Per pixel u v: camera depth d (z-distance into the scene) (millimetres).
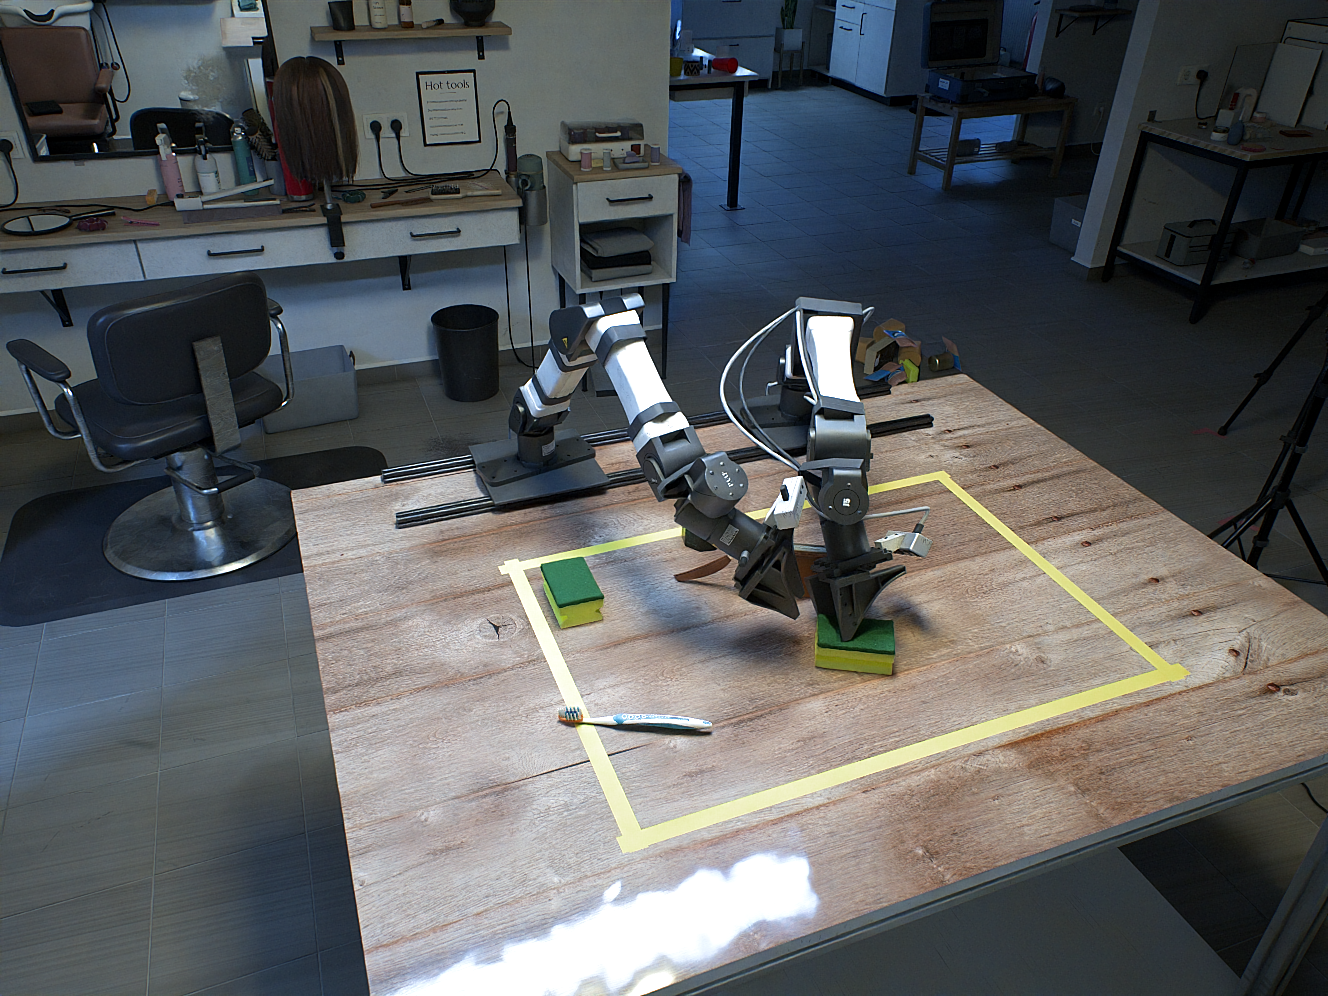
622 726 1252
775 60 9593
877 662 1338
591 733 1241
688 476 1275
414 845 1100
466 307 3984
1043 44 6814
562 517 1642
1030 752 1227
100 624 2806
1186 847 2231
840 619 1317
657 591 1481
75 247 3137
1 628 2788
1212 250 4545
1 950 1993
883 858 1095
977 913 1815
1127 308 4872
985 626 1426
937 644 1391
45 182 3350
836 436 1327
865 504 1267
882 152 7358
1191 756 1228
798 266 5319
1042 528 1636
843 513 1269
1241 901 2121
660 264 4002
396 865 1078
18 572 2986
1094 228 5078
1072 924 1801
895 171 6928
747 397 4030
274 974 1950
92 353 2548
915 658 1366
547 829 1119
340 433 3732
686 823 1129
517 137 3806
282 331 2973
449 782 1174
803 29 9541
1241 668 1362
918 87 8687
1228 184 5201
